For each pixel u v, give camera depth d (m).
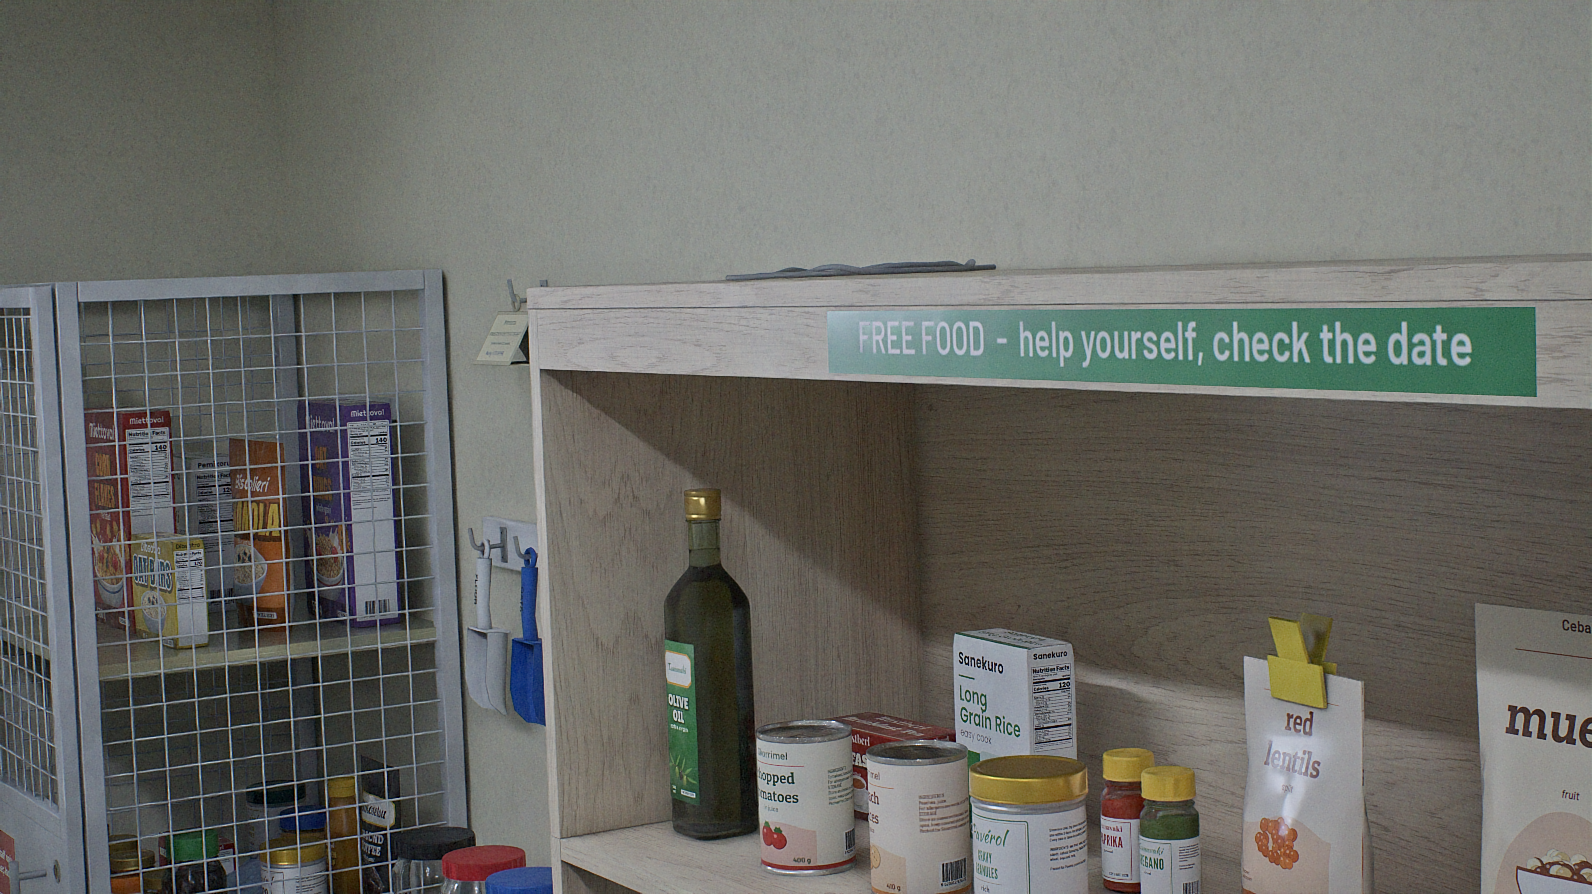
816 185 2.414
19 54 3.473
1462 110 1.701
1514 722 1.532
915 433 2.278
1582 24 1.608
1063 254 2.089
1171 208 1.967
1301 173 1.839
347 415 3.205
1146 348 1.400
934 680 2.279
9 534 3.127
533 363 2.085
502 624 3.111
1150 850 1.784
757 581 2.196
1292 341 1.299
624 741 2.133
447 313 3.192
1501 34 1.667
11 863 3.028
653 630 2.143
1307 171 1.834
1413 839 1.773
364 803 3.163
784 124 2.457
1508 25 1.661
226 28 3.625
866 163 2.336
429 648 3.317
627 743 2.135
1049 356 1.477
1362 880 1.651
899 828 1.843
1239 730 1.925
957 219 2.217
